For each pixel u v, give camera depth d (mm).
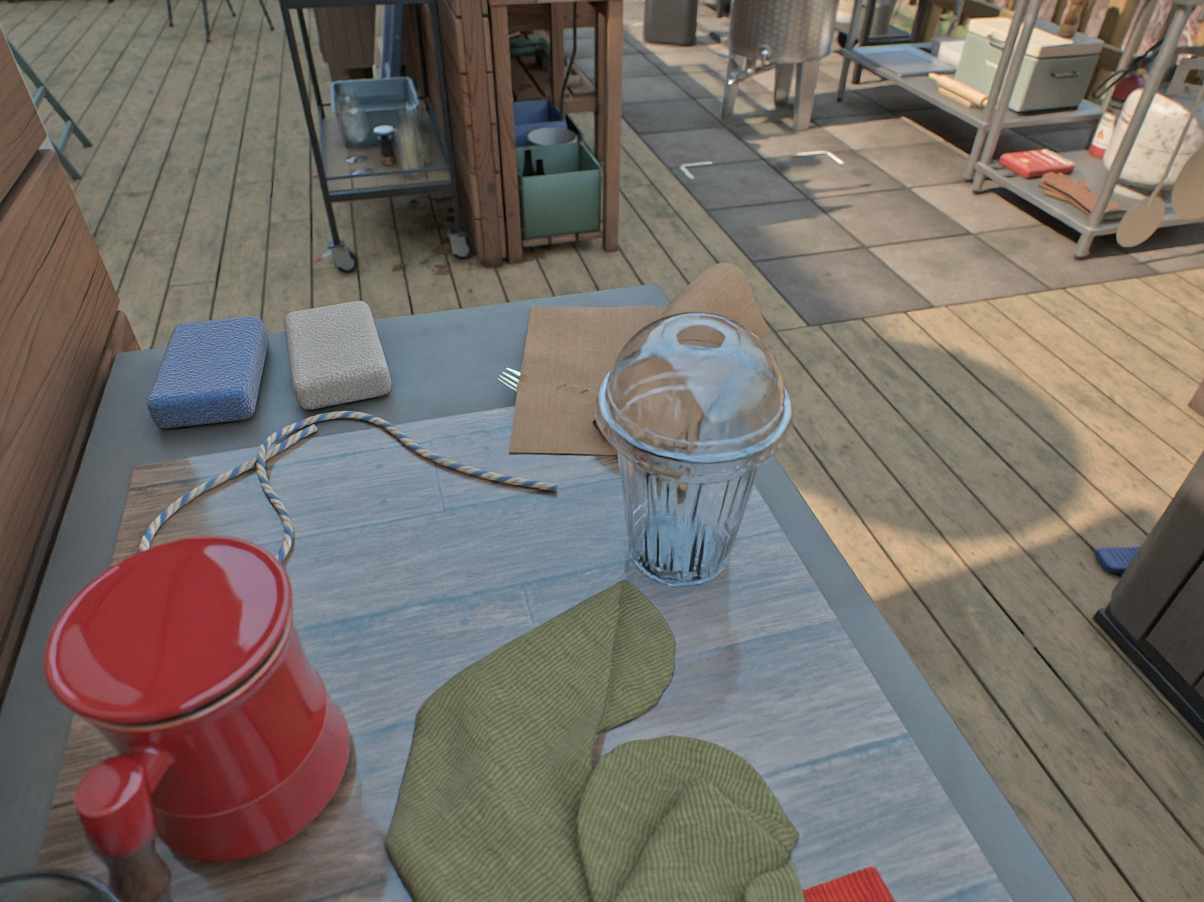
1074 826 1267
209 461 543
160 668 283
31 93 3990
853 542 1729
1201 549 1309
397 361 639
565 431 564
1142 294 2576
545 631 422
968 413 2083
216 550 327
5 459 473
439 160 2654
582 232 2710
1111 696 1447
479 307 705
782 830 346
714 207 3051
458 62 2259
